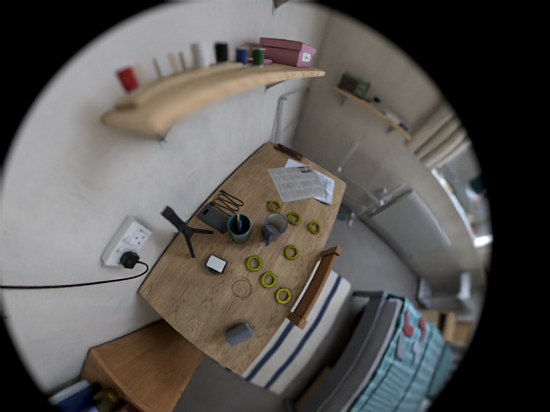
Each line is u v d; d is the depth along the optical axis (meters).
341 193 0.591
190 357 0.695
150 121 0.074
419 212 0.664
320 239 0.519
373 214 1.166
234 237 0.448
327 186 0.601
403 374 0.351
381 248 1.248
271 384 0.871
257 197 0.576
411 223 0.803
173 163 0.323
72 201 0.140
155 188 0.322
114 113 0.094
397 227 0.979
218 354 0.396
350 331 0.996
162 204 0.382
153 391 0.316
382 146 0.631
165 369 0.478
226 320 0.435
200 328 0.425
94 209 0.193
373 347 0.565
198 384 0.874
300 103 0.710
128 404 0.199
